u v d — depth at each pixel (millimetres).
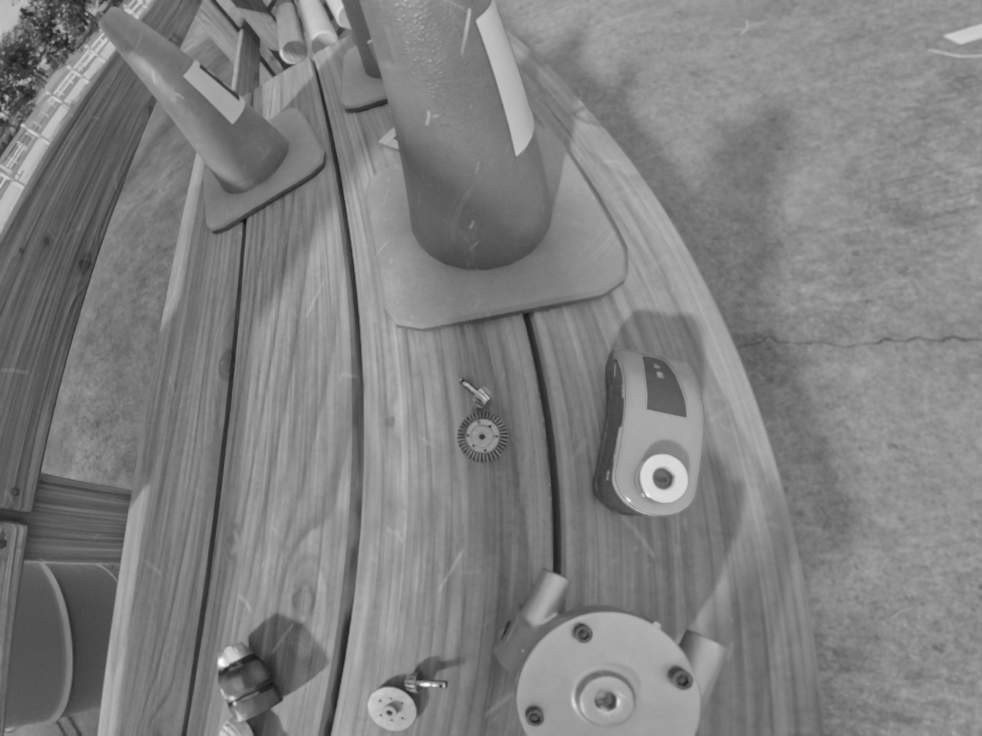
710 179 327
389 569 213
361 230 325
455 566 183
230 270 445
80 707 885
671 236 123
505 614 149
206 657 279
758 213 257
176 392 437
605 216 154
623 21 459
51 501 415
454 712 142
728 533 75
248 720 227
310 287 349
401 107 160
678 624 79
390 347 271
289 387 329
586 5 543
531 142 140
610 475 108
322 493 271
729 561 71
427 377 241
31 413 389
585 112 175
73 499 438
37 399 397
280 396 332
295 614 245
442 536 197
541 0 666
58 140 453
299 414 312
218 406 382
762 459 70
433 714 149
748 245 273
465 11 94
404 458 235
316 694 205
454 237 213
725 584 69
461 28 100
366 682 188
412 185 212
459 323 229
